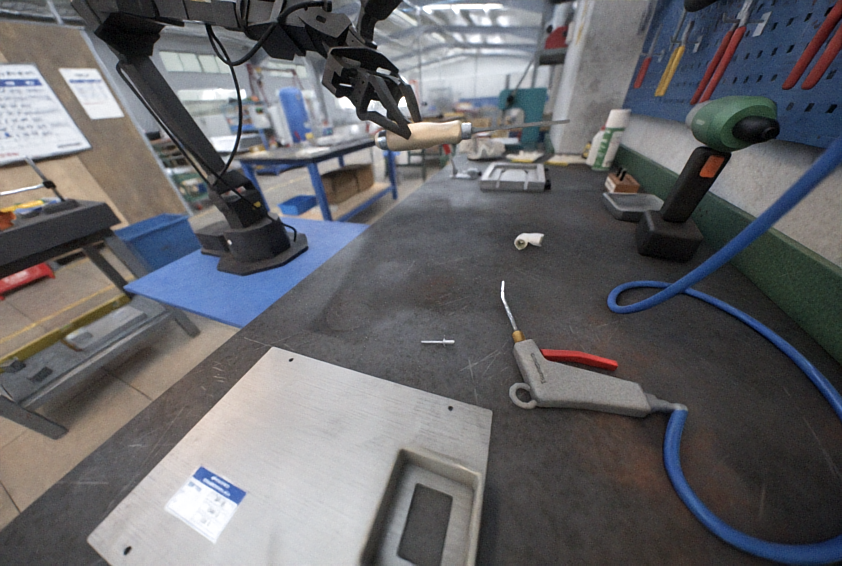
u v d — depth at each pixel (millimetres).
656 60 797
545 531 164
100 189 2547
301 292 406
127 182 2737
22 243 835
